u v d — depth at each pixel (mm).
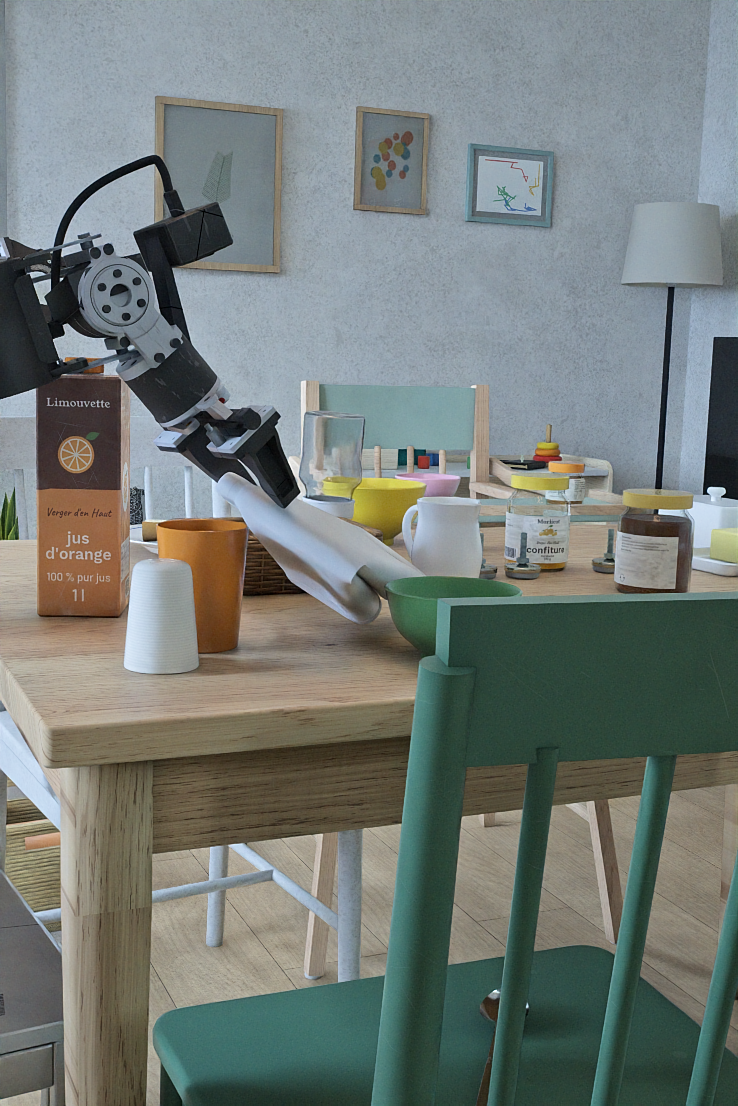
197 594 1044
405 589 1098
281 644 1097
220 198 4137
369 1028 1071
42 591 1174
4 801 1985
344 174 4303
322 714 914
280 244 4255
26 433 1966
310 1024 1074
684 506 1354
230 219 4159
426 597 1110
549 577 1471
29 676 968
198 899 2422
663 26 4678
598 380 4791
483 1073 994
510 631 612
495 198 4509
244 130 4134
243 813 946
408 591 1100
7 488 4035
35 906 2232
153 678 973
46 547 1168
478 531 1348
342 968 1844
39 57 3888
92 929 898
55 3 3883
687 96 4759
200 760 927
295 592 1323
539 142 4558
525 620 614
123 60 3981
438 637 619
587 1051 1046
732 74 4646
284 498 1003
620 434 4861
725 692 649
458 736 607
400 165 4359
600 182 4673
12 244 1364
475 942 2281
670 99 4733
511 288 4599
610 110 4646
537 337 4668
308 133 4236
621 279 4765
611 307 4766
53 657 1028
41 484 1160
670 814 2953
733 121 4648
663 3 4665
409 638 1046
